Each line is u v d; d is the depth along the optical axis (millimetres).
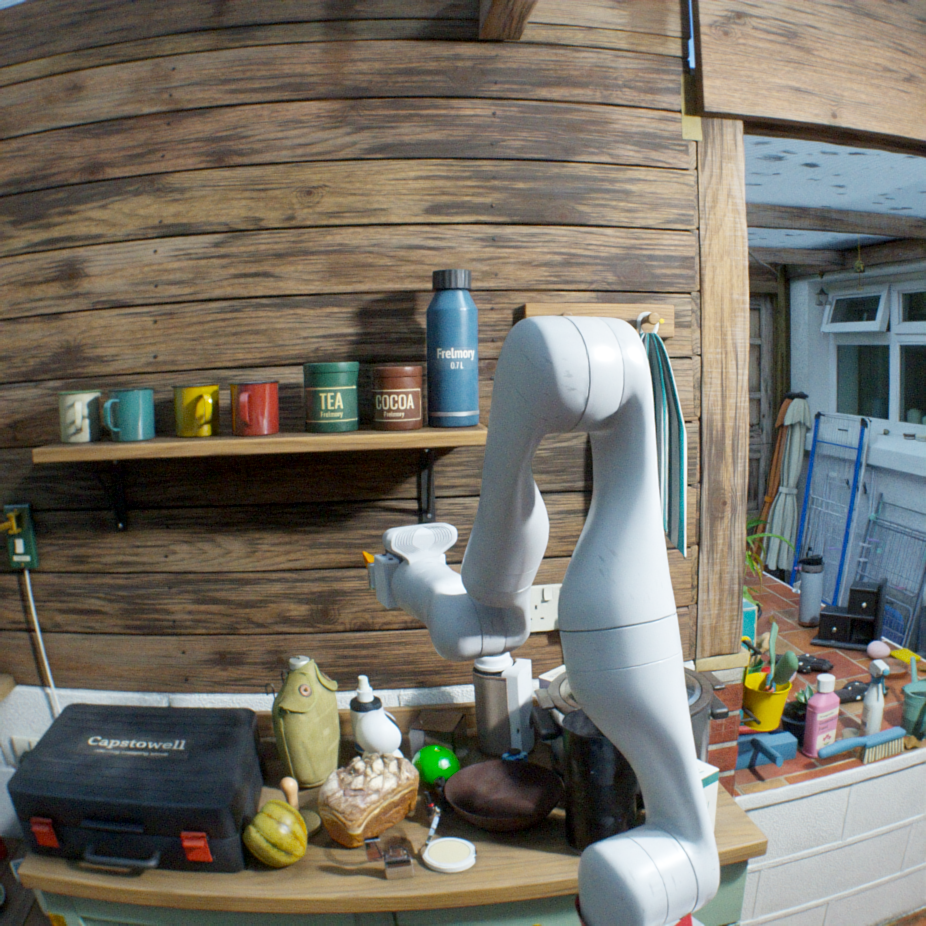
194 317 1209
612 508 603
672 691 572
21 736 1171
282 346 1256
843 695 2053
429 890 892
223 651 1281
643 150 1373
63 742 937
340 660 1338
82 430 1052
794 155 2044
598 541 594
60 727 982
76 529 1185
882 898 1780
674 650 581
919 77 1462
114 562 1211
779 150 1992
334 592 1323
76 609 1197
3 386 1118
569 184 1346
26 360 1127
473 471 1362
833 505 4690
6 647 1159
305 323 1261
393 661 1363
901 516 3997
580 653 573
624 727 569
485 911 934
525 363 578
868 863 1741
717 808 1103
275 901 835
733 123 1409
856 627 2504
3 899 948
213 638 1274
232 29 1153
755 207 2826
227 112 1176
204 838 841
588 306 1359
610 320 619
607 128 1351
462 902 899
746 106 1369
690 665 1516
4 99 1038
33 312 1120
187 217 1182
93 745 948
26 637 1171
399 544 905
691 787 577
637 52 1354
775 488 5027
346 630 1337
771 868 1655
